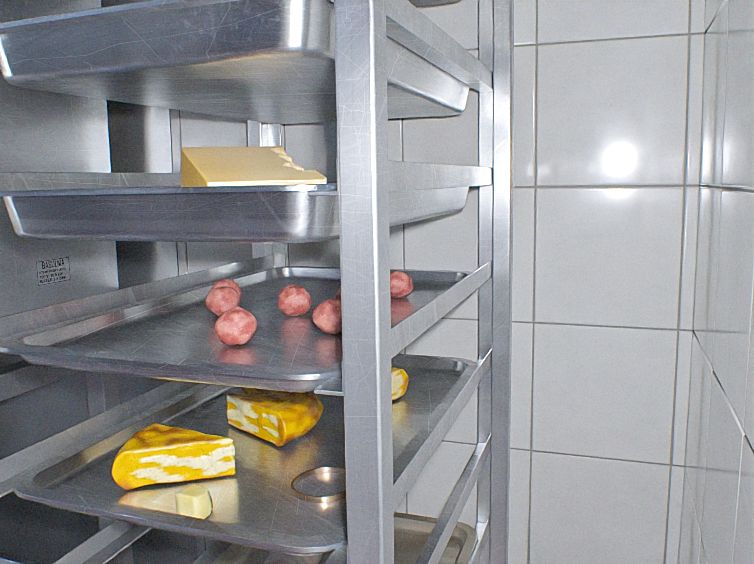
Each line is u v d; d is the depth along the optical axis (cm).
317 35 44.4
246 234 46.8
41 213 52.4
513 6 88.0
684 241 93.0
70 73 50.3
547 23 95.1
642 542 100.6
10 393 99.5
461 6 98.7
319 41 44.7
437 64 68.7
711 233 79.3
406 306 78.1
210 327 68.6
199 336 64.7
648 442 98.3
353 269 40.5
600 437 100.6
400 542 97.4
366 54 38.4
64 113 106.6
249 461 65.9
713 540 68.8
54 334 60.8
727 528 61.4
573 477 102.8
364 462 42.0
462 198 85.9
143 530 74.5
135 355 50.6
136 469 59.7
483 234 93.9
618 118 93.7
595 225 96.7
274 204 45.3
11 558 123.6
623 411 99.0
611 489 101.1
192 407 81.2
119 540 72.4
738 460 57.9
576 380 100.7
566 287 99.3
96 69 49.4
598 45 93.2
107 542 71.4
